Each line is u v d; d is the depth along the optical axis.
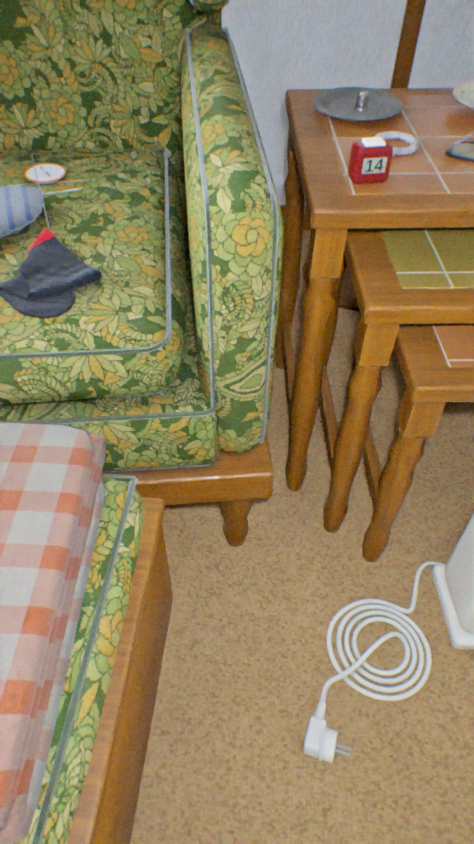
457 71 1.370
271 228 0.526
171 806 0.693
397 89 0.875
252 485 0.760
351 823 0.684
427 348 0.666
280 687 0.785
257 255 0.532
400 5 1.277
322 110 0.780
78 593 0.443
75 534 0.436
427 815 0.690
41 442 0.468
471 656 0.817
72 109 0.994
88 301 0.646
